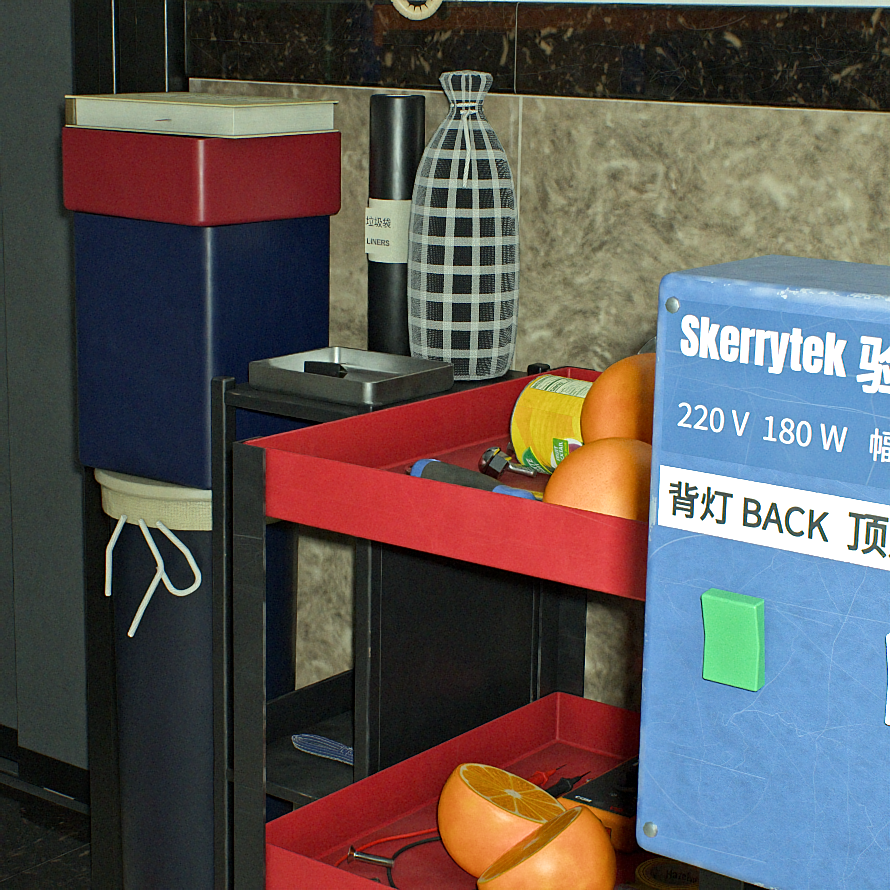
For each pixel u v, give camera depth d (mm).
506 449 1562
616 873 1511
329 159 1789
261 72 1919
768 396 619
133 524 1805
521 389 1657
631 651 1774
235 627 1420
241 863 1455
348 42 1847
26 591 2712
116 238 1760
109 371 1793
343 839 1552
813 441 612
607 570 1217
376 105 1733
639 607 1761
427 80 1798
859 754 620
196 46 1966
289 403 1614
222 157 1690
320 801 1522
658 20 1642
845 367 601
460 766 1496
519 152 1761
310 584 2003
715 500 637
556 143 1736
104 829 2263
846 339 599
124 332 1774
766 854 647
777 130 1603
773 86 1588
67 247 2550
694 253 1668
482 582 1718
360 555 1591
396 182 1738
